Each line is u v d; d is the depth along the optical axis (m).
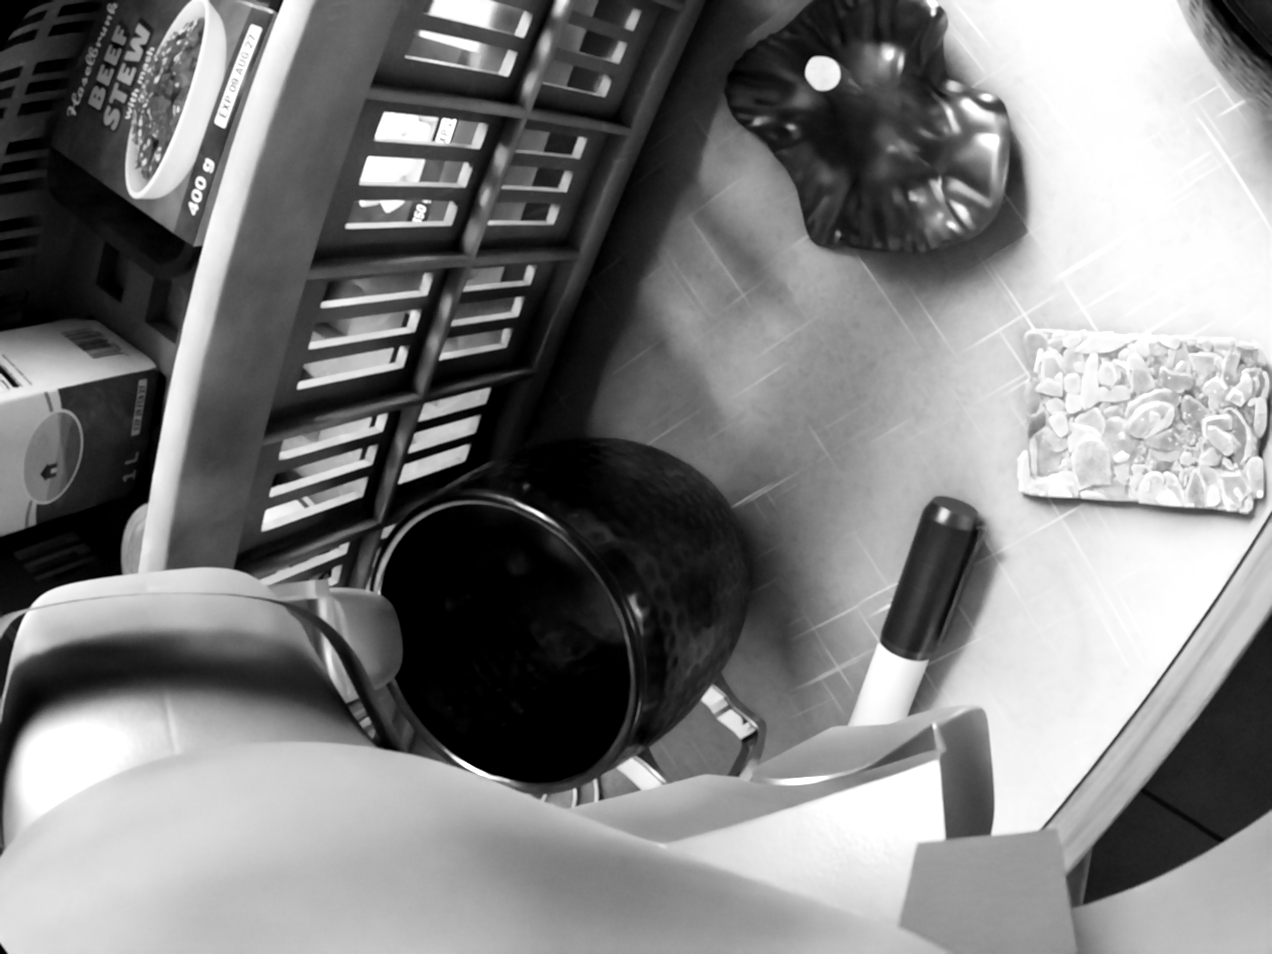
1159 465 0.282
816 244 0.313
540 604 0.358
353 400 0.269
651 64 0.298
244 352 0.210
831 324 0.319
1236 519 0.279
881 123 0.274
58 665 0.077
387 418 0.289
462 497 0.261
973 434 0.309
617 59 0.291
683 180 0.328
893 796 0.101
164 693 0.076
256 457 0.233
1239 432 0.269
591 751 0.309
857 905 0.097
